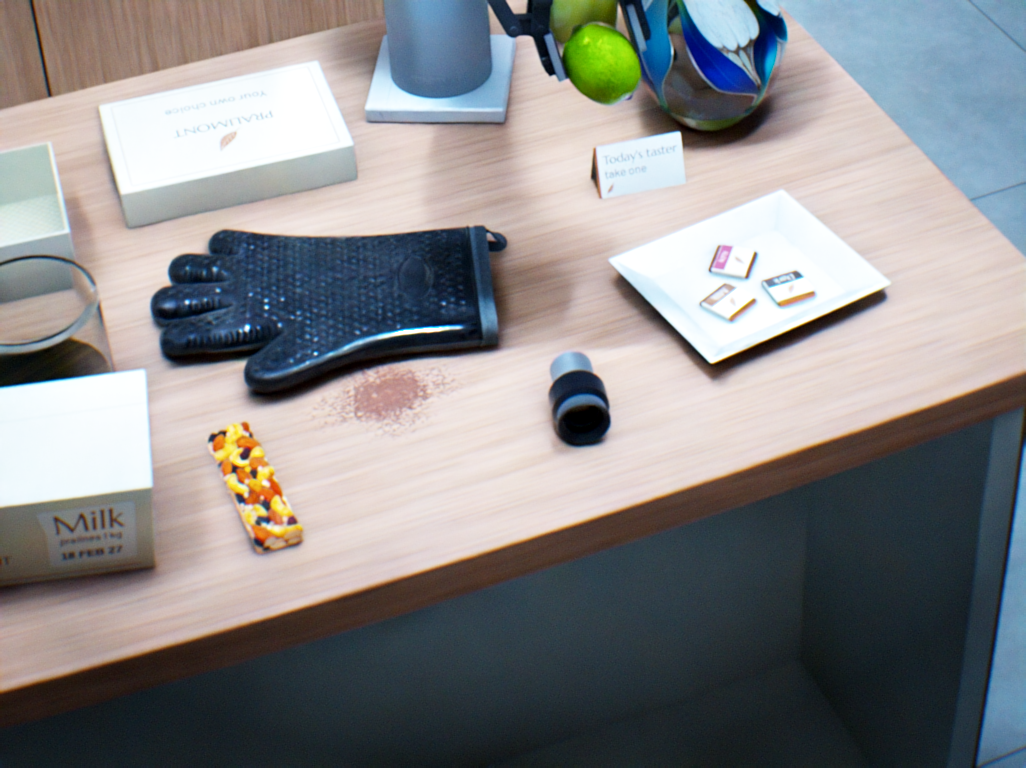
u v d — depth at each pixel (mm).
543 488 1477
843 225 1715
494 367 1592
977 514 1689
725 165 1797
